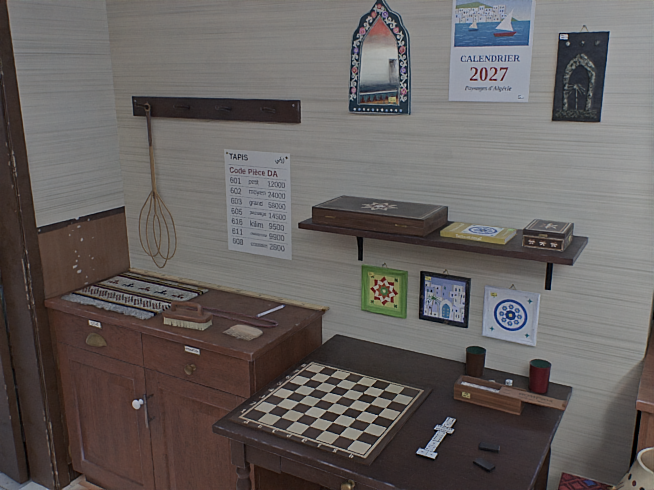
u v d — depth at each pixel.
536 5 1.787
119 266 2.818
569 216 1.877
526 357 2.045
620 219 1.809
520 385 1.998
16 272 2.437
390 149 2.110
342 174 2.222
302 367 2.114
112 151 2.704
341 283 2.330
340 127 2.183
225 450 2.188
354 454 1.640
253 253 2.498
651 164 1.738
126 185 2.764
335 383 2.006
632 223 1.796
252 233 2.478
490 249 1.758
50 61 2.395
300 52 2.191
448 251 2.093
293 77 2.228
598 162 1.803
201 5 2.349
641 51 1.687
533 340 2.004
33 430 2.638
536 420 1.801
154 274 2.740
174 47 2.457
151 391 2.307
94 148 2.621
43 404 2.563
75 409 2.570
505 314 2.040
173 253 2.671
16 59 2.277
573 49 1.756
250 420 1.801
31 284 2.432
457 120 1.975
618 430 1.953
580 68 1.758
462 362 2.154
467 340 2.134
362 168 2.178
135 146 2.683
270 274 2.485
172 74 2.493
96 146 2.629
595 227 1.848
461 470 1.582
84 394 2.516
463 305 2.104
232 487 2.217
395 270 2.191
